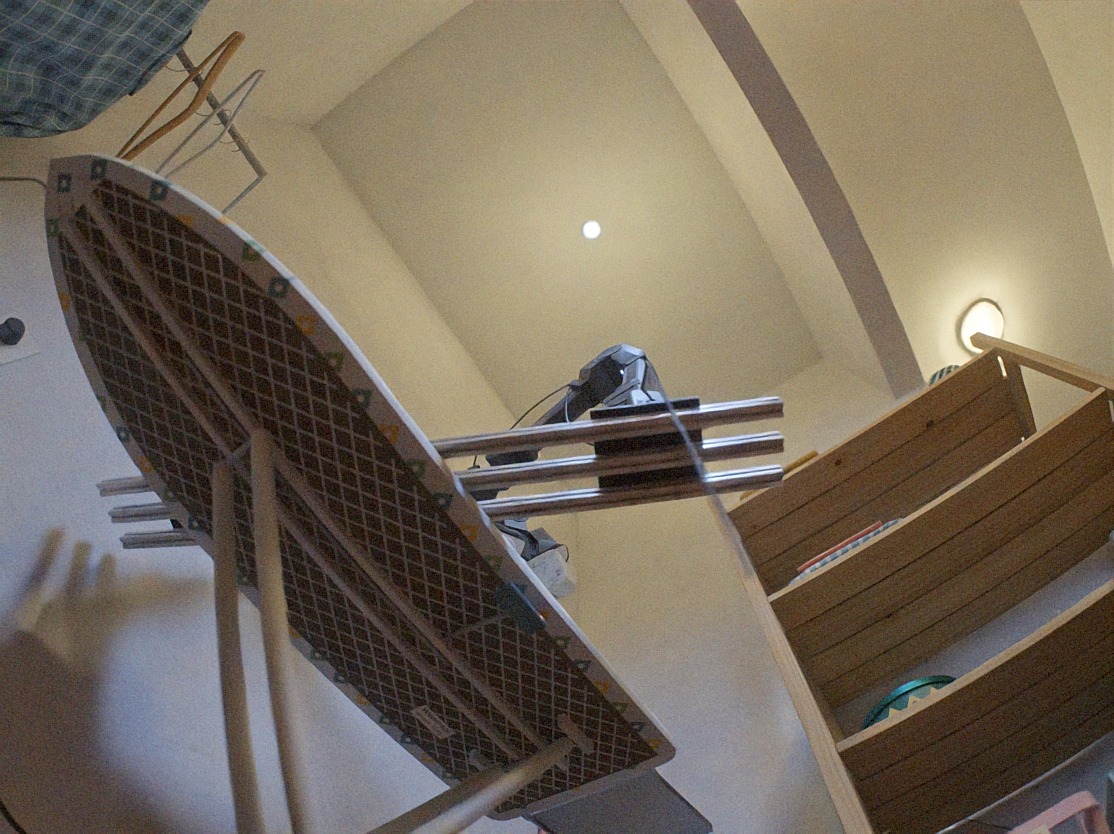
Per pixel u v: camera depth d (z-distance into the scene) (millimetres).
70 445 721
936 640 1125
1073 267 2563
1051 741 741
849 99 2360
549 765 655
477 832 1027
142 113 1282
